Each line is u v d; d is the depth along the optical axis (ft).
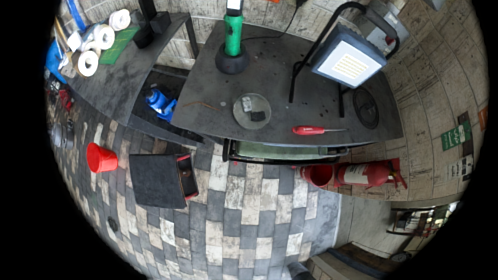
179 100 0.817
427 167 0.579
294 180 3.028
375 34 0.946
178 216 1.740
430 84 0.860
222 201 2.357
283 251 1.697
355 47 0.622
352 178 1.647
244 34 1.315
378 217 2.302
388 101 1.440
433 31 0.696
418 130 0.969
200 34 1.586
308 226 2.271
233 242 1.709
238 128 0.835
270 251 1.672
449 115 0.452
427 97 0.903
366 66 0.700
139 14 0.934
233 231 1.926
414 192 0.582
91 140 1.385
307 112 1.018
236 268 1.081
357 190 1.728
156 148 2.515
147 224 1.128
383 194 1.124
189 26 1.280
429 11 0.547
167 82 1.958
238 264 1.209
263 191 2.729
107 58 0.639
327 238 1.988
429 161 0.588
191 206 2.041
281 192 2.791
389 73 1.747
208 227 1.826
